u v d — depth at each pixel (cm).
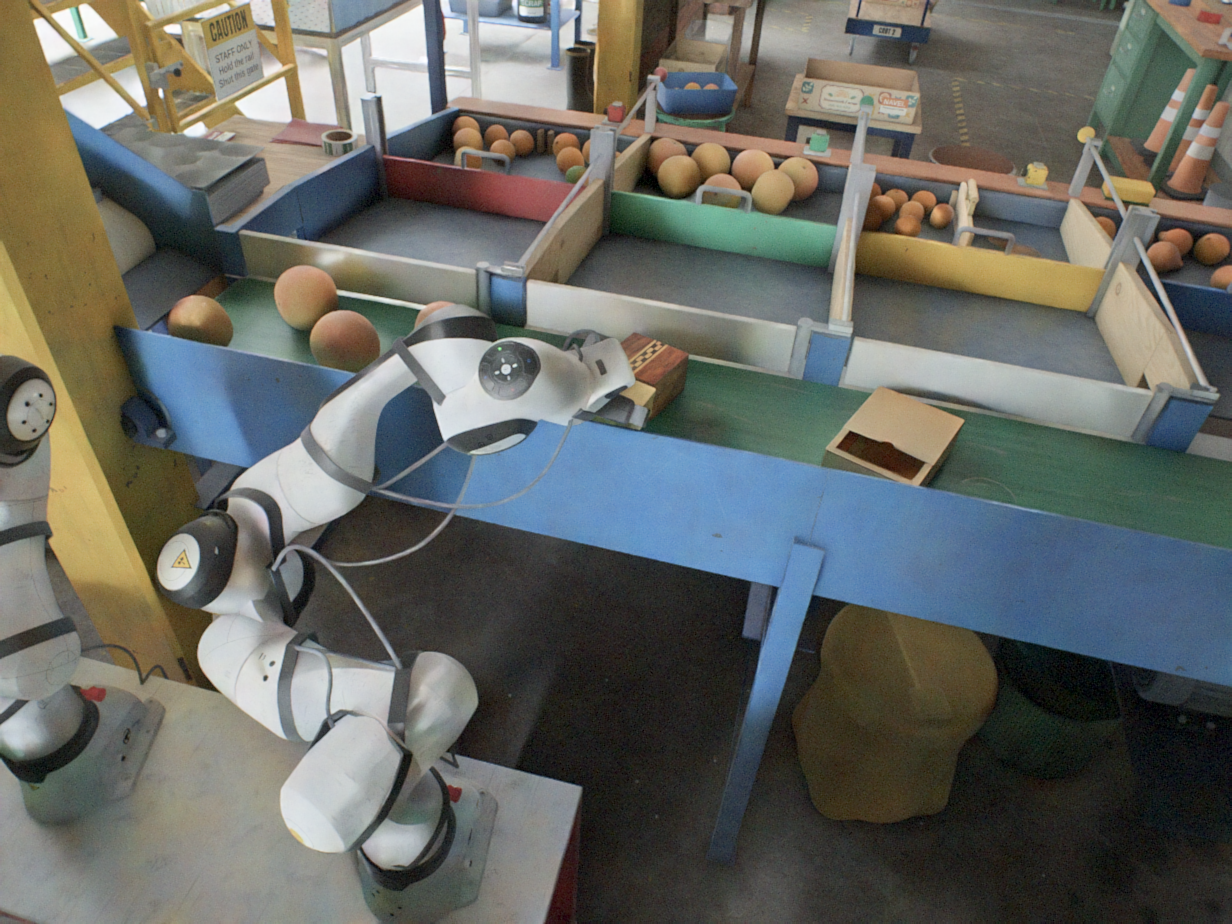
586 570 245.5
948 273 188.1
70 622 105.4
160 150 217.5
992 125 555.7
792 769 201.5
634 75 438.7
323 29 358.9
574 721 208.3
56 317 119.9
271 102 519.4
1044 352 168.3
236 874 118.0
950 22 762.9
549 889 118.9
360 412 108.6
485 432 100.4
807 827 190.8
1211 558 107.2
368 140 201.5
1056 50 711.5
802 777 200.0
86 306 124.8
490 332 104.7
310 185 179.5
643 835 187.6
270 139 257.2
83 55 273.7
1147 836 192.6
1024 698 190.5
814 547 121.0
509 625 229.2
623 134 236.9
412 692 97.0
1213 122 425.7
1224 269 195.9
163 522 151.7
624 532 130.7
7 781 126.1
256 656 101.9
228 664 102.7
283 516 108.7
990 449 135.0
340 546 247.5
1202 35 410.4
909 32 639.0
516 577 242.1
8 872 116.2
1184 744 162.2
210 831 122.4
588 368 107.0
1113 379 161.1
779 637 134.3
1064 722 187.7
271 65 573.2
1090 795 199.8
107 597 156.6
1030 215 221.2
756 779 199.1
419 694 97.0
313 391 128.6
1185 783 155.9
